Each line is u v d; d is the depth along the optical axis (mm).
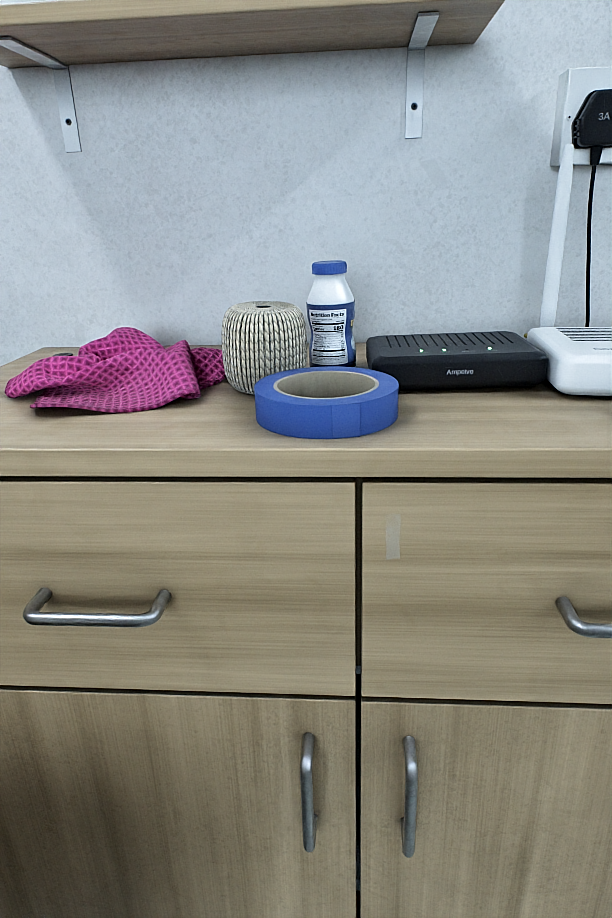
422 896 577
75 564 463
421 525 429
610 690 471
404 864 562
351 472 417
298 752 519
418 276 707
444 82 633
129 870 594
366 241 697
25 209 711
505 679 474
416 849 554
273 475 422
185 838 571
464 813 532
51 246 725
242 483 427
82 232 716
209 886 595
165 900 608
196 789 545
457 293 711
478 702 489
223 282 726
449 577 443
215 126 664
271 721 508
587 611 446
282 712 504
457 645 465
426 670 477
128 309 747
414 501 422
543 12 604
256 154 671
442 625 460
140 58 633
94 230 714
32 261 733
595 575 434
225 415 485
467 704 488
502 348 530
